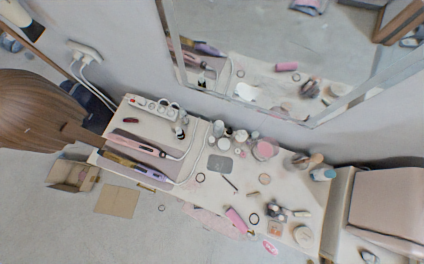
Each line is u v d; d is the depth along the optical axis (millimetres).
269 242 1529
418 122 562
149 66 807
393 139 674
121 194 1620
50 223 1572
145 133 1000
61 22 761
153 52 700
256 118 887
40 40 996
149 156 964
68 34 826
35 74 606
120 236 1542
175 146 981
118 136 913
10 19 674
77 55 870
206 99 894
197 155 968
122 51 780
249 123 971
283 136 969
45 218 1582
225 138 948
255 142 986
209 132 1001
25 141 571
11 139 550
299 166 954
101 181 1654
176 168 947
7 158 1710
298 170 949
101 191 1628
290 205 905
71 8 656
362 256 802
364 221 739
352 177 882
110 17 617
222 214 893
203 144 976
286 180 935
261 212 896
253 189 923
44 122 582
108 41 752
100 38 755
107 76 1105
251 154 969
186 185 928
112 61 899
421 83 449
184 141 988
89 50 846
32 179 1663
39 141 599
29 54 1985
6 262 1509
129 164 902
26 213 1594
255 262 1494
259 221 886
